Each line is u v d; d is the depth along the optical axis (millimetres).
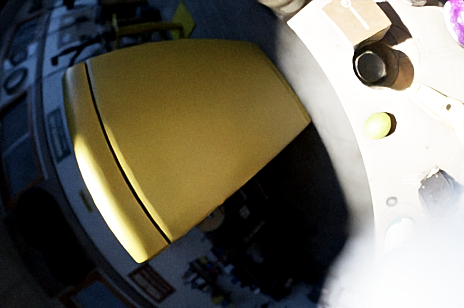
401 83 151
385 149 239
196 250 1766
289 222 1825
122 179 339
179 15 1222
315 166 1183
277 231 2152
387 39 125
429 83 97
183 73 532
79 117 289
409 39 87
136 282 1200
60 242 714
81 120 293
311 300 1621
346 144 899
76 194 1066
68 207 946
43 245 518
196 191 446
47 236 591
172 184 413
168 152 430
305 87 917
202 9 1022
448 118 51
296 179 1406
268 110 743
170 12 1284
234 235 2130
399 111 180
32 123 680
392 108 191
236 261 1453
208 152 503
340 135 904
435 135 123
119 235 303
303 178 1338
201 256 1779
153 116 430
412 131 170
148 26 1037
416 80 120
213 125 542
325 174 1143
